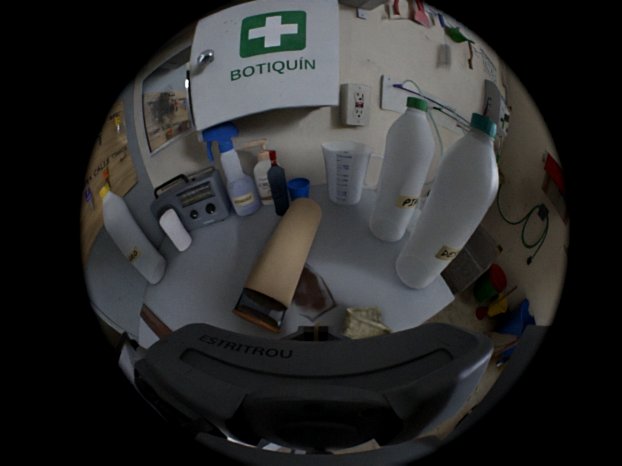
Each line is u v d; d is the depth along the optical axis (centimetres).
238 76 14.3
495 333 47.2
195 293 21.2
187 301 19.6
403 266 22.9
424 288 22.8
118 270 9.7
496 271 76.8
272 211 38.4
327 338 11.3
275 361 5.7
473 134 8.2
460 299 91.3
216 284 23.3
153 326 12.6
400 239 31.4
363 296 22.8
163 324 14.1
